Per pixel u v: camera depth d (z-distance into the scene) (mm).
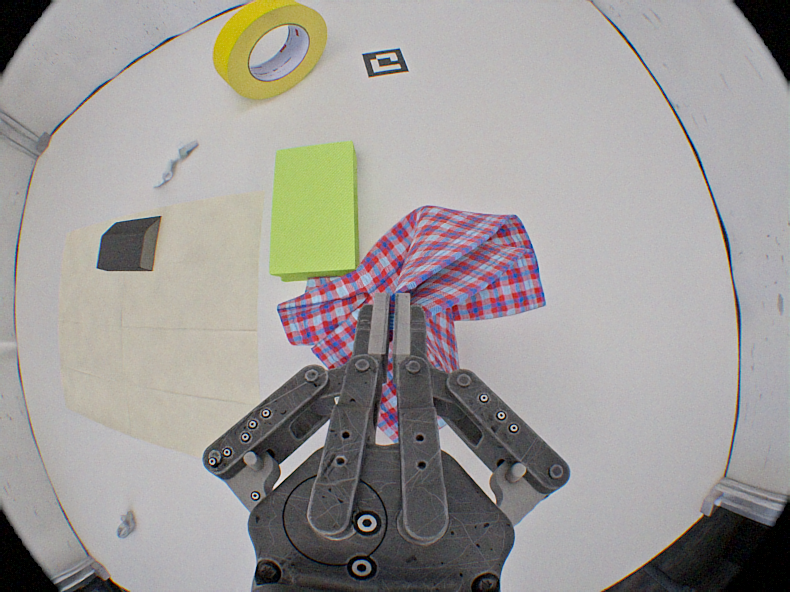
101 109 358
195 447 293
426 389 113
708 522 815
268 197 323
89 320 310
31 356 304
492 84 337
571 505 279
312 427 121
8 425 201
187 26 360
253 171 327
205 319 309
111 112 354
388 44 347
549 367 299
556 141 327
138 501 280
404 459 89
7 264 296
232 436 96
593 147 327
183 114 342
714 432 278
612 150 327
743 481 196
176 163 332
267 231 318
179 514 281
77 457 285
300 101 337
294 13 235
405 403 109
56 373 301
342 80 339
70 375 301
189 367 303
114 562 254
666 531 259
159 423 295
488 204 318
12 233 311
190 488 286
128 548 265
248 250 316
